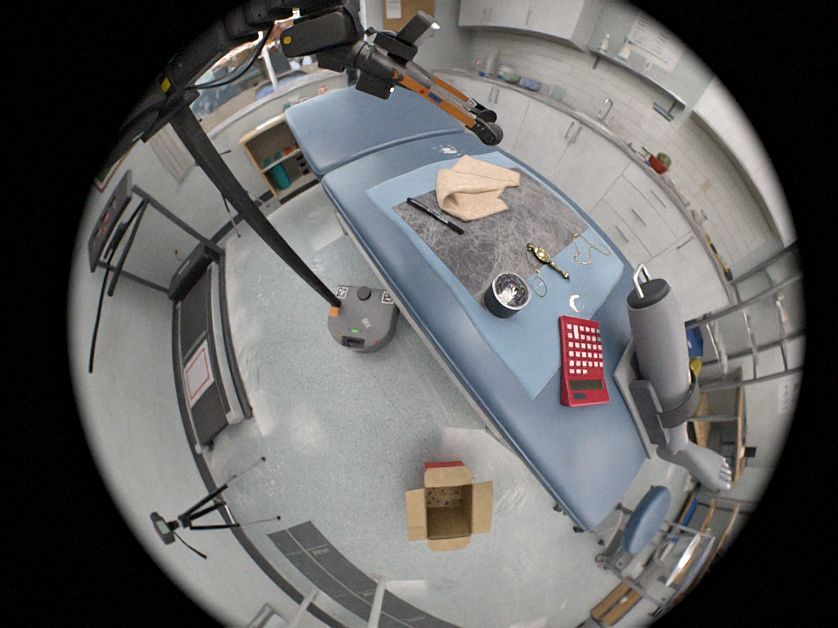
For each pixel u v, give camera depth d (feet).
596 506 0.623
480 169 1.405
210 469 1.844
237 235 3.971
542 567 1.737
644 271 0.673
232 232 4.022
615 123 2.107
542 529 2.176
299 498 2.169
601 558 1.423
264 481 2.144
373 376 3.078
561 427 0.801
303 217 4.159
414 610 1.226
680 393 0.525
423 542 2.108
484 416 2.324
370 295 2.967
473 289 1.004
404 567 1.832
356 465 2.563
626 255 3.269
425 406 2.981
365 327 2.793
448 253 1.067
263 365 2.930
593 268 1.145
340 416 2.816
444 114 1.743
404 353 3.234
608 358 0.929
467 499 2.103
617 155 2.043
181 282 2.407
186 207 2.122
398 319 3.415
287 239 3.905
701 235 1.260
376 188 1.248
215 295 2.856
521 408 0.834
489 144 0.681
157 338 1.829
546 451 0.764
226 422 2.026
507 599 1.356
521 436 0.800
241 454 2.235
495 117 0.691
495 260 1.075
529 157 3.892
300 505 2.114
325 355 3.120
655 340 0.611
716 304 1.356
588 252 1.195
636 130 1.770
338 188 1.263
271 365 2.952
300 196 4.474
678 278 2.174
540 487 2.532
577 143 2.596
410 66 0.357
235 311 3.214
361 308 2.882
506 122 3.524
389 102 1.566
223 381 2.223
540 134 3.130
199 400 1.994
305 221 4.109
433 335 0.974
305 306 3.379
